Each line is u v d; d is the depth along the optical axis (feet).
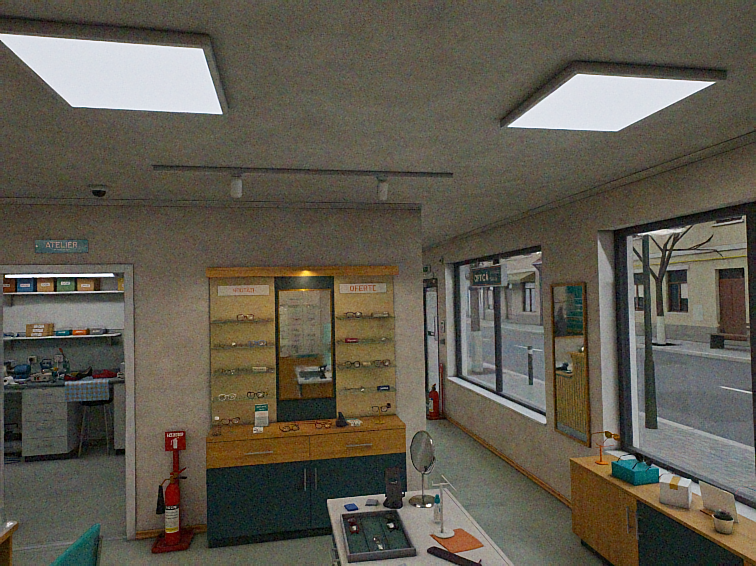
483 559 6.140
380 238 14.341
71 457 19.943
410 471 14.356
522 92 6.621
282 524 12.512
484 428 20.230
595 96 6.531
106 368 21.710
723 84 6.539
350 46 5.308
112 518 14.244
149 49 5.072
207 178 10.932
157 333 13.181
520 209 15.834
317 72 5.901
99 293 21.722
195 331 13.357
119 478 17.435
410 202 14.231
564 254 14.364
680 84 6.225
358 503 7.863
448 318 24.612
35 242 12.675
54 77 5.669
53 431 19.532
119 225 13.068
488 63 5.768
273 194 12.745
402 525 6.931
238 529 12.316
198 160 9.512
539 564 11.340
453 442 20.744
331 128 7.859
